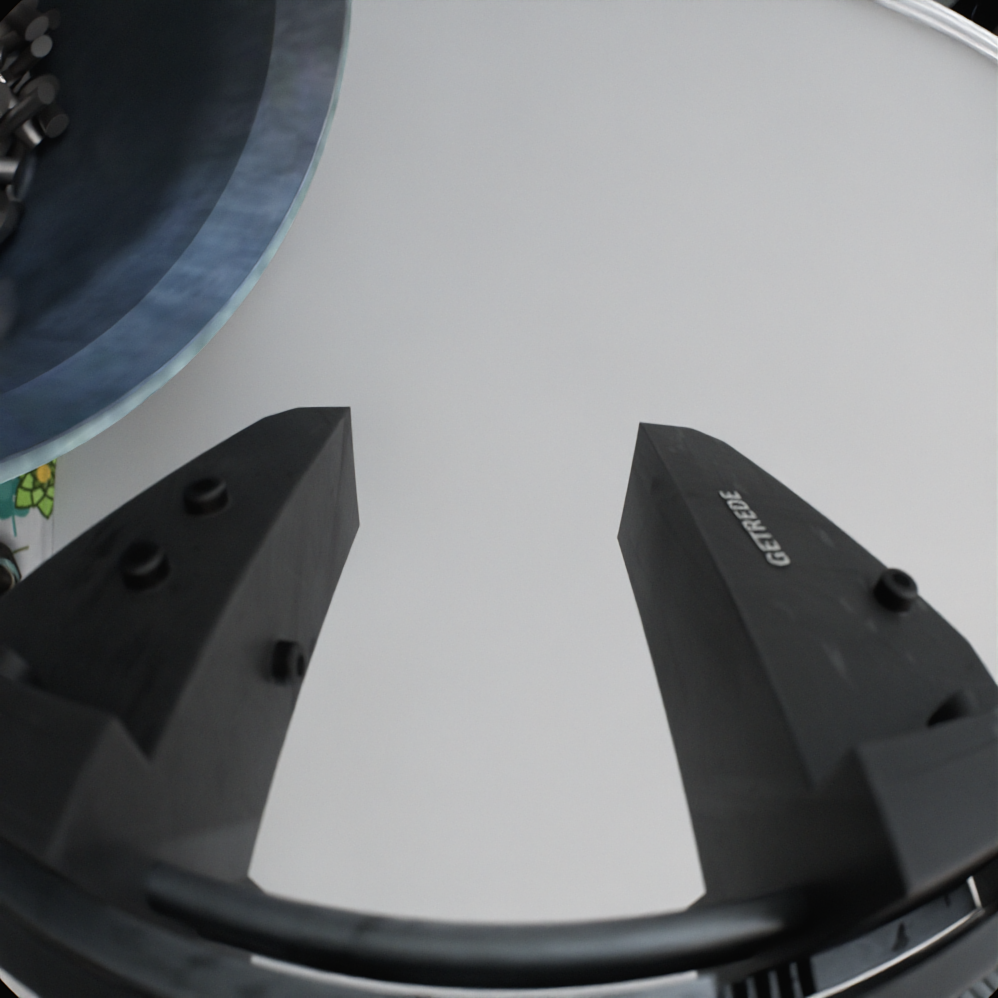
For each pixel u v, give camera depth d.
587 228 0.210
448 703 0.226
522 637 0.219
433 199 0.224
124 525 0.057
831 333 0.190
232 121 0.184
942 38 0.150
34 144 0.157
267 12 0.158
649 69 0.200
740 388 0.199
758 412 0.198
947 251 0.172
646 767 0.209
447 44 0.222
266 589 0.057
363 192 0.232
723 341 0.200
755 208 0.194
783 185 0.191
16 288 0.170
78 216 0.188
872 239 0.182
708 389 0.202
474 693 0.224
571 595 0.215
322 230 0.236
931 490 0.181
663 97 0.200
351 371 0.233
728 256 0.198
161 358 0.146
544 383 0.216
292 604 0.066
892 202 0.178
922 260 0.176
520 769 0.220
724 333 0.200
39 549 0.277
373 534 0.232
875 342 0.185
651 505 0.084
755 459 0.199
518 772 0.221
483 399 0.221
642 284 0.206
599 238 0.209
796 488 0.195
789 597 0.053
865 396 0.187
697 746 0.056
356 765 0.237
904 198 0.176
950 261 0.172
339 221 0.234
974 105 0.153
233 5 0.151
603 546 0.212
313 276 0.237
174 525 0.057
